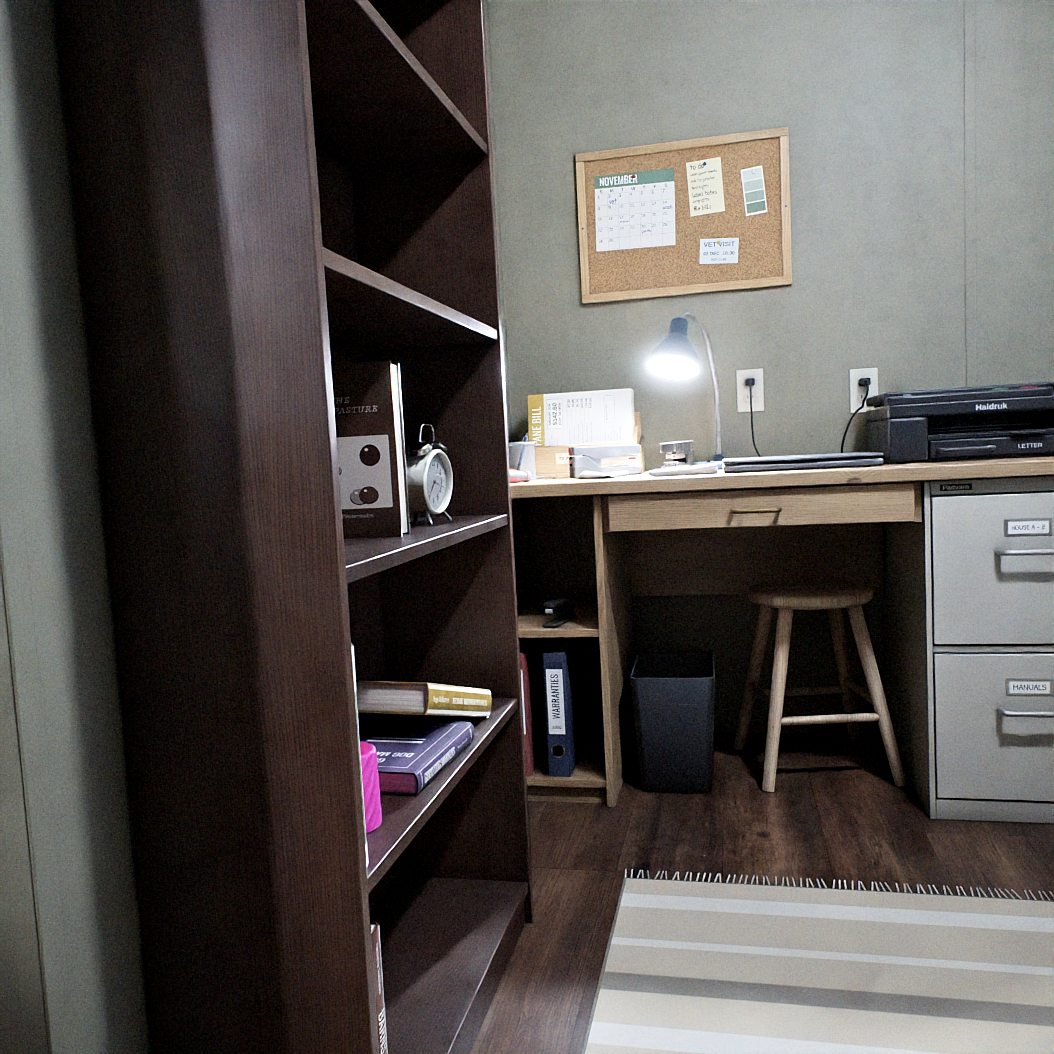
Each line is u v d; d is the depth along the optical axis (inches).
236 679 36.19
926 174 94.06
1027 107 91.56
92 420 36.58
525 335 104.58
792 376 98.72
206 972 37.76
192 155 34.49
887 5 93.40
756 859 72.05
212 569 35.96
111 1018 36.62
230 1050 37.86
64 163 35.59
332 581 34.90
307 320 34.12
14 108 33.22
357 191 61.79
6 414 32.09
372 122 52.77
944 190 93.84
